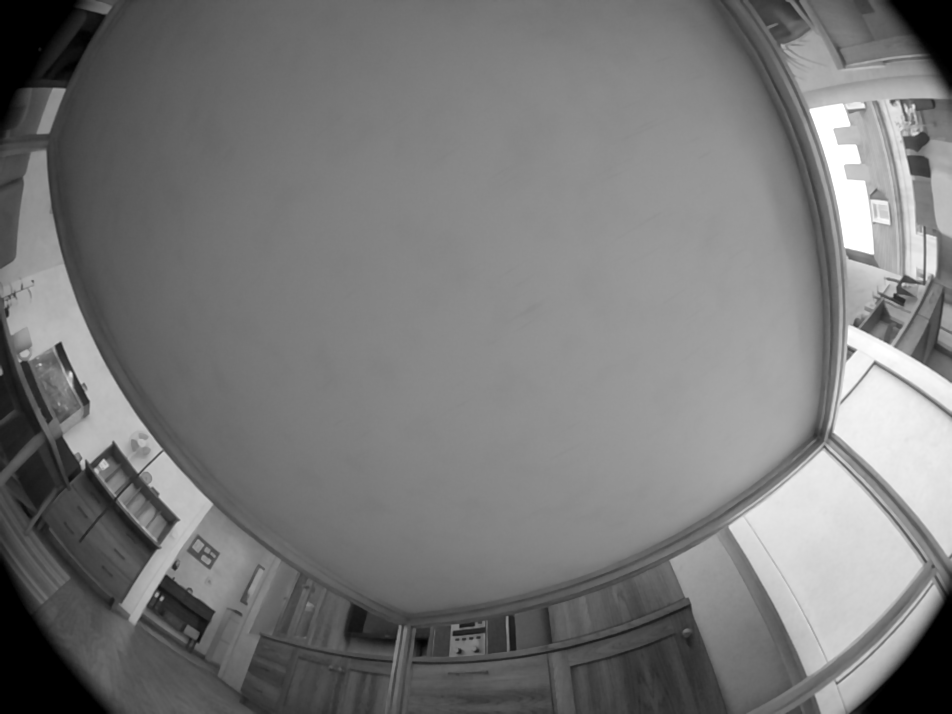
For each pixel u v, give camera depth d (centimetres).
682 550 48.0
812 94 34.6
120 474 123.5
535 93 24.0
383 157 26.5
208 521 290.0
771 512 49.3
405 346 34.2
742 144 24.0
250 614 156.6
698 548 97.7
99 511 77.1
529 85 23.7
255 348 34.4
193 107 21.3
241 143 24.6
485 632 90.1
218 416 39.3
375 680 72.9
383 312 32.7
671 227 28.7
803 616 21.6
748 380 36.1
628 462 41.1
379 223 29.1
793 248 28.3
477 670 68.9
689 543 46.8
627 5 18.4
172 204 26.3
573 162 26.7
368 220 29.0
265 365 35.4
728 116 22.9
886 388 39.0
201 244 28.9
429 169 27.1
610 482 42.6
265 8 16.8
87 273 28.4
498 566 52.3
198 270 30.2
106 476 108.4
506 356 34.5
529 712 47.4
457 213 28.8
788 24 14.0
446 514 45.3
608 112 24.4
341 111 24.3
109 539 73.4
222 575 254.7
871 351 49.7
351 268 30.8
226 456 43.0
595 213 28.6
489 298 32.1
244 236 29.0
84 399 100.2
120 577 63.6
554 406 37.0
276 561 221.9
